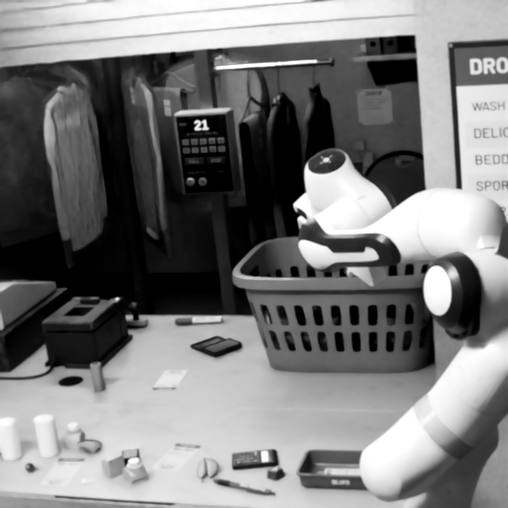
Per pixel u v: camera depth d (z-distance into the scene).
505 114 1.884
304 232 1.775
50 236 6.368
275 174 3.926
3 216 4.931
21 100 4.896
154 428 2.329
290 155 4.221
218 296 6.174
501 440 2.085
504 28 1.852
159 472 2.121
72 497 2.048
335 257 1.735
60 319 2.728
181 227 6.270
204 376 2.597
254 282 2.465
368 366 2.506
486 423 1.502
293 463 2.105
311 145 3.858
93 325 2.692
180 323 2.976
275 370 2.590
